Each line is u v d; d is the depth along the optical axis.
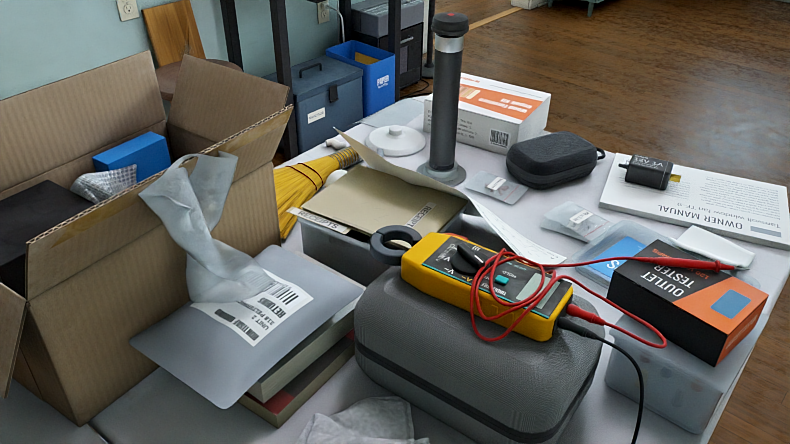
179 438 0.658
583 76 3.390
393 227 0.715
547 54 3.650
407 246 0.785
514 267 0.646
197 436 0.660
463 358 0.600
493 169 1.115
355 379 0.725
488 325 0.623
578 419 0.685
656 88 3.272
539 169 1.035
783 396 1.656
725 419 1.594
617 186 1.053
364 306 0.660
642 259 0.693
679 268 0.691
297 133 2.555
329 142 1.165
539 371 0.579
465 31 0.938
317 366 0.711
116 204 0.561
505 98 1.196
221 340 0.639
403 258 0.660
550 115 2.997
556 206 1.022
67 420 0.675
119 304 0.655
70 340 0.619
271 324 0.659
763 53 3.701
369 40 2.956
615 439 0.665
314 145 2.636
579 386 0.623
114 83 0.786
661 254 0.710
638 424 0.584
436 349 0.615
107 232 0.587
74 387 0.642
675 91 3.244
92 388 0.662
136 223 0.619
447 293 0.639
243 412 0.686
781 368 1.734
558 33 3.947
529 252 0.824
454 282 0.629
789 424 1.586
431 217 0.837
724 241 0.928
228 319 0.659
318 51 3.039
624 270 0.686
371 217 0.835
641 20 4.175
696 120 2.974
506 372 0.583
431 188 0.897
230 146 0.656
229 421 0.676
